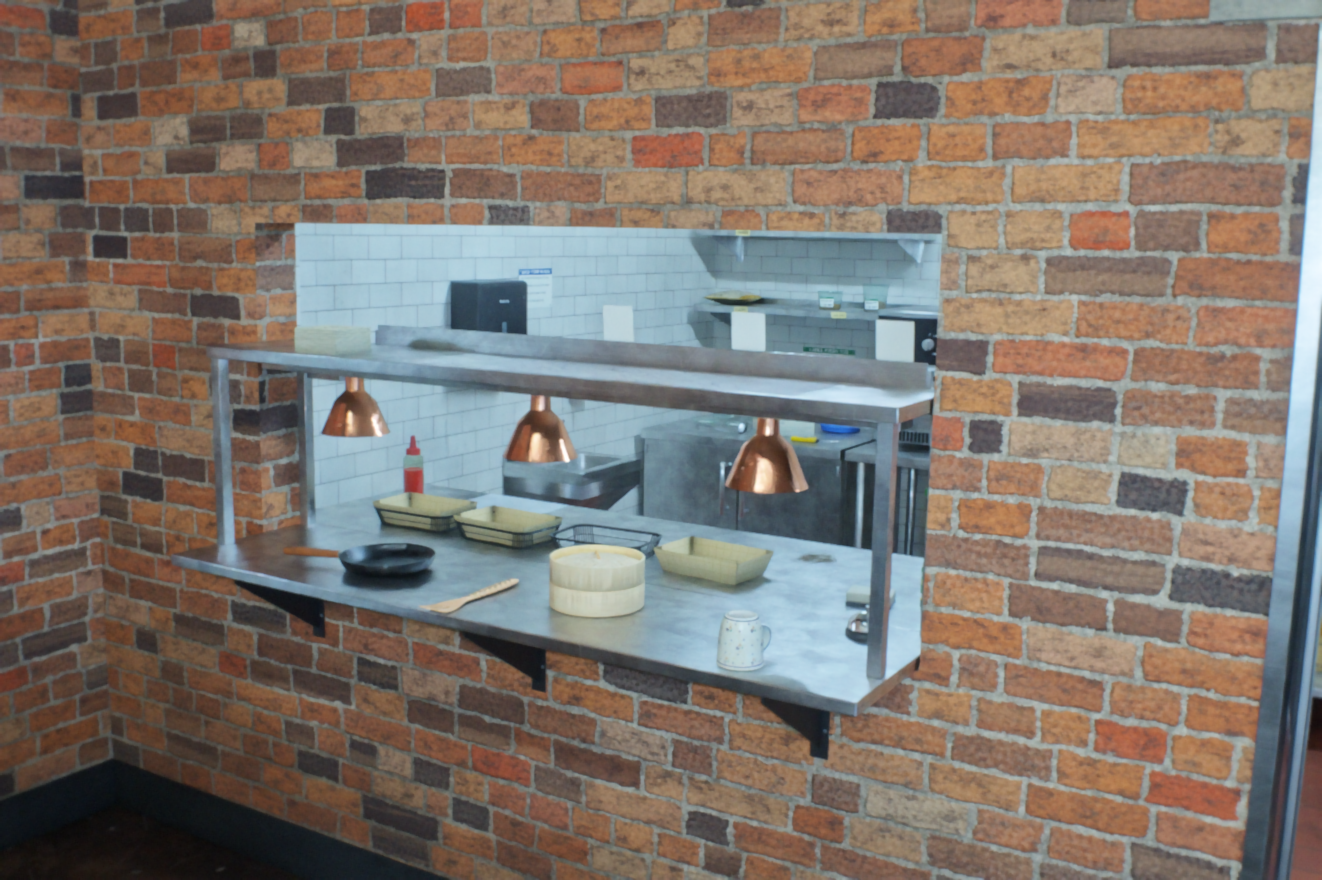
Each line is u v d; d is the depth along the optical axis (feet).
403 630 10.491
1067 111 7.324
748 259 19.986
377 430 10.336
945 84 7.666
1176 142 7.044
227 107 10.795
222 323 11.148
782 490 8.370
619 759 9.533
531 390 9.378
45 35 11.405
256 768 11.663
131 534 12.171
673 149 8.665
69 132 11.719
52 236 11.684
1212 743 7.341
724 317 19.808
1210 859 7.423
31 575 11.834
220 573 10.077
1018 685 7.899
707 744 9.120
